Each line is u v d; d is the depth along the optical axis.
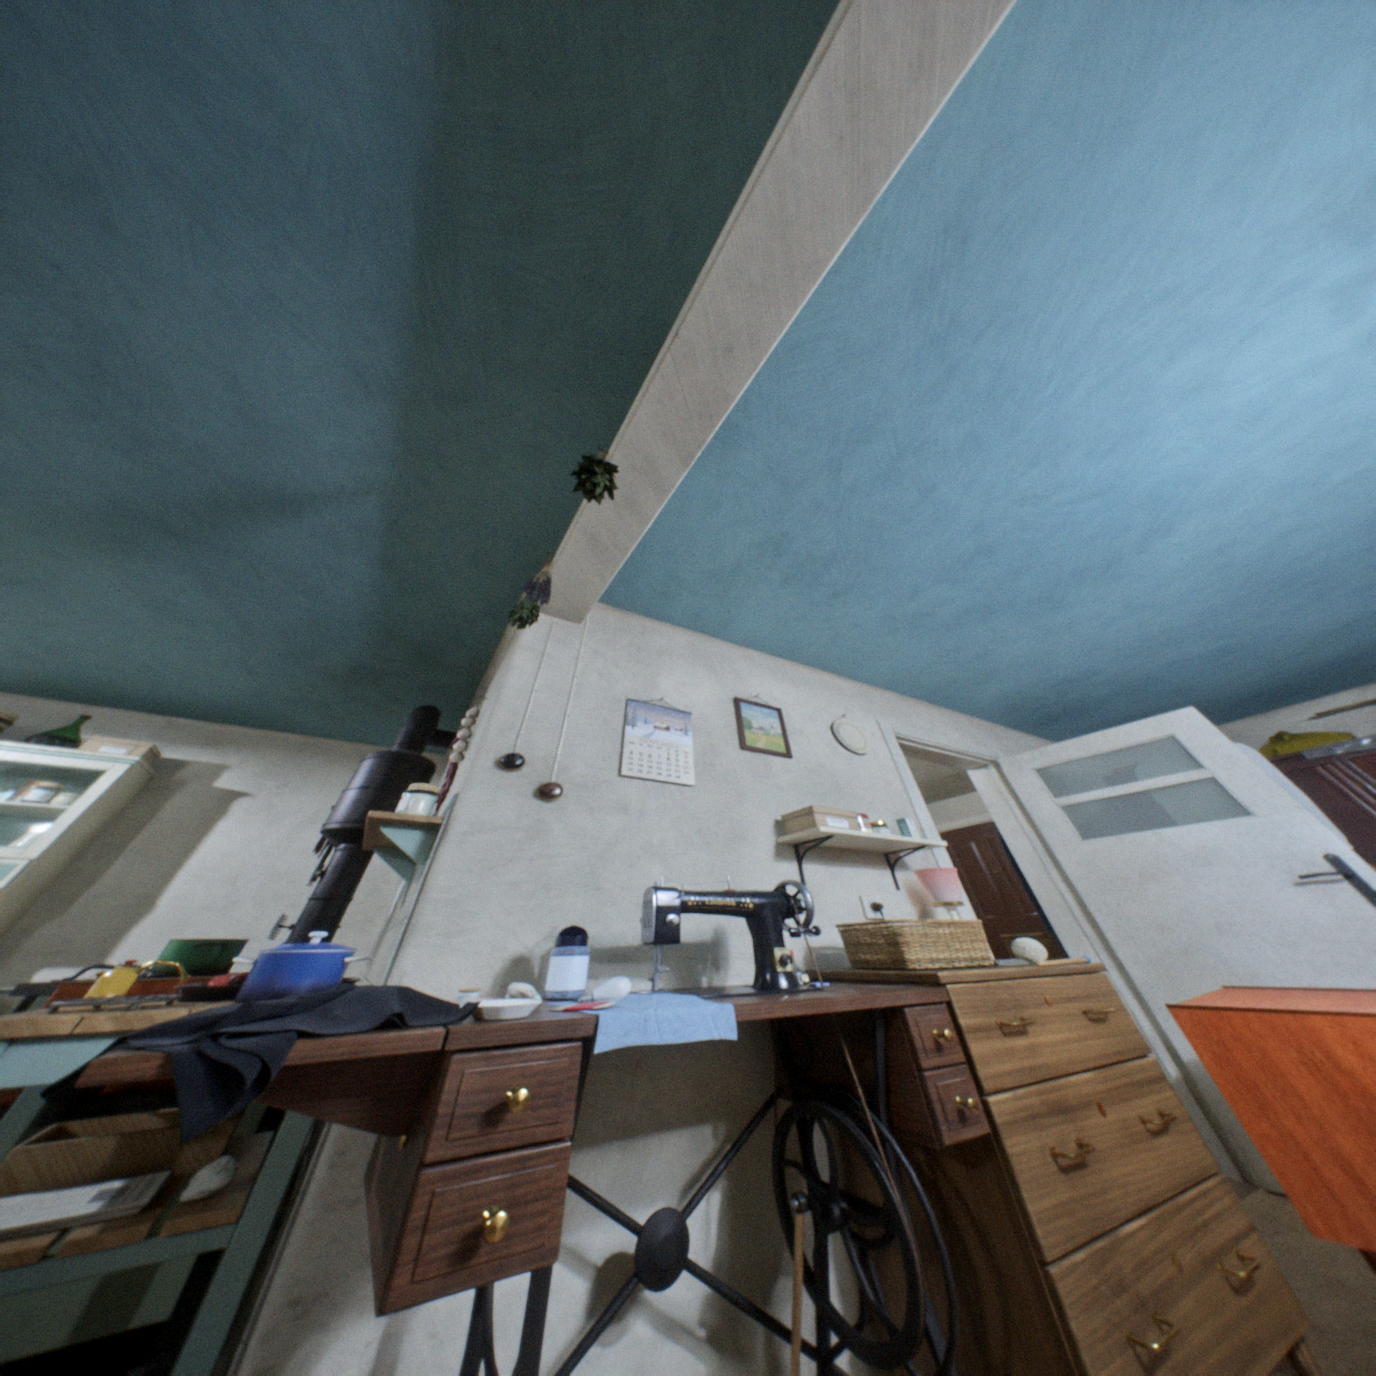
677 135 0.819
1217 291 1.032
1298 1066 0.939
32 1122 0.831
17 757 2.100
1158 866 1.996
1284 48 0.752
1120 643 2.240
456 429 1.267
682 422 1.121
